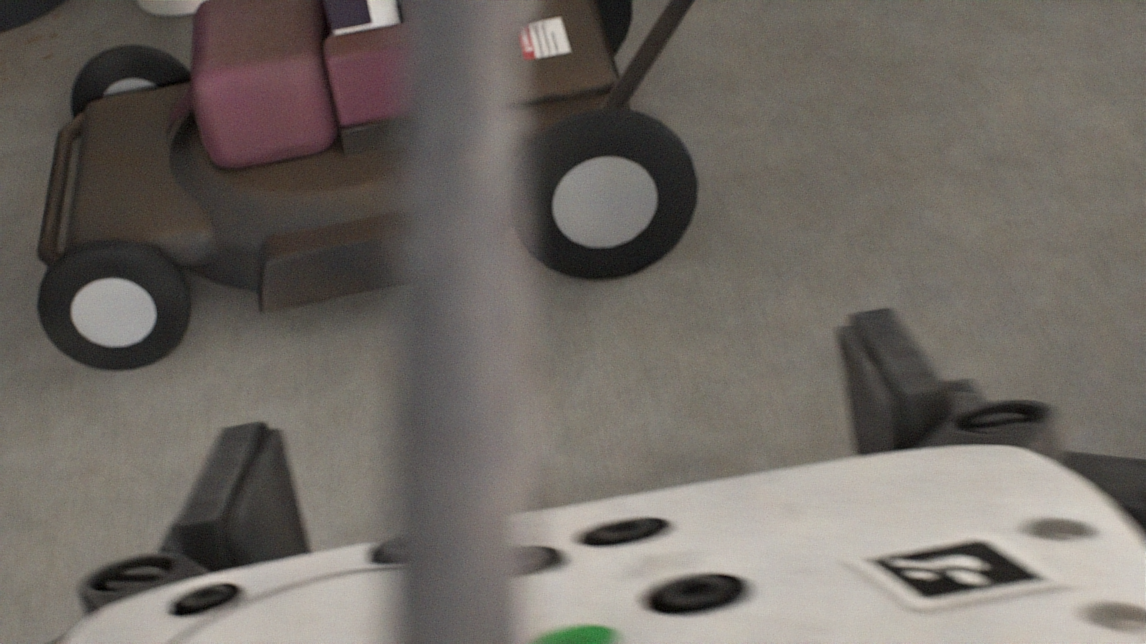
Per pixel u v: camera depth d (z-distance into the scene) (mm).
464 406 63
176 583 211
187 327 2418
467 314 66
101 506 2230
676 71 2866
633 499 189
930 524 165
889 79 2761
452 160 71
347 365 2386
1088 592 148
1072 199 2457
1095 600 147
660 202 2392
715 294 2398
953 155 2578
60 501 2248
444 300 66
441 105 74
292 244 2368
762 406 2210
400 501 62
